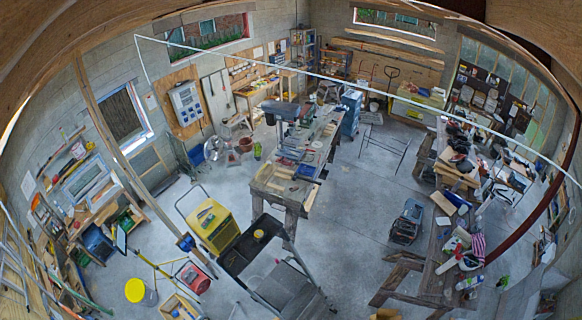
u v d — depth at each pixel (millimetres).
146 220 2813
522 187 2383
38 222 1076
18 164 665
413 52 4376
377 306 1928
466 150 2408
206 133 4017
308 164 2501
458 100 3943
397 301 1960
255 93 4138
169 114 3117
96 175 2218
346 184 3357
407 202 2782
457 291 1225
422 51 4274
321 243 2616
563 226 1249
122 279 2023
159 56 2556
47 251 1126
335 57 5500
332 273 2306
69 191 1799
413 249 2441
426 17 3686
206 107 3753
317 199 3153
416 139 4231
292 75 4874
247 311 1966
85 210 1857
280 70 4877
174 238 2624
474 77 3627
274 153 2661
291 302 1554
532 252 1782
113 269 2099
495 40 2844
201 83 3421
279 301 1392
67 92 1471
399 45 4534
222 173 3592
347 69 5807
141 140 2898
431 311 1774
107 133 989
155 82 2673
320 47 5678
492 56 7594
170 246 2524
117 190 2161
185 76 3096
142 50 2274
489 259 1453
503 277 1654
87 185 2084
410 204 2752
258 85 4133
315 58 6157
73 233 1573
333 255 2483
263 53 4456
